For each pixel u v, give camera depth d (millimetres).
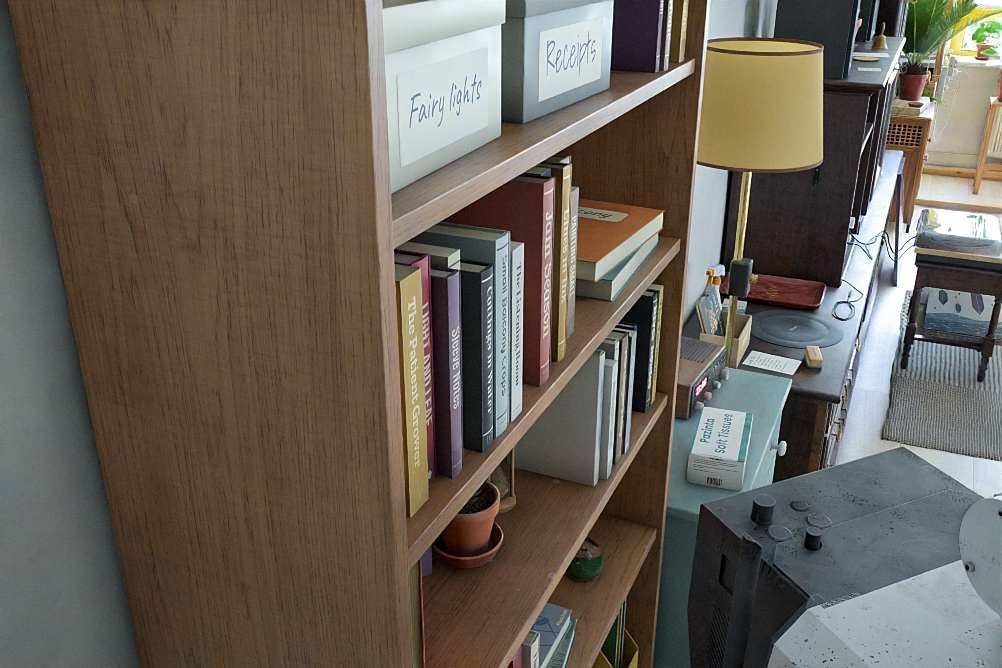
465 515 1117
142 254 694
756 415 2042
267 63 587
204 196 649
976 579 528
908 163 5680
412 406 755
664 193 1449
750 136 2061
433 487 829
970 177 7036
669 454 1624
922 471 730
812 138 2096
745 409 2067
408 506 783
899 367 4093
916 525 665
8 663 775
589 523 1247
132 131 654
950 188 6781
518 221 942
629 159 1452
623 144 1447
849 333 2996
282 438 705
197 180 646
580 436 1296
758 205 3366
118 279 715
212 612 821
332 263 625
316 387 672
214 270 671
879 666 544
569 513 1259
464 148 806
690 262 3027
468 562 1142
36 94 678
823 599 595
